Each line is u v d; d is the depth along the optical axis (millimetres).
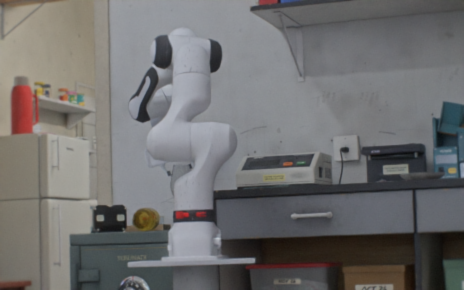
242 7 3924
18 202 5870
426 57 3681
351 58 3770
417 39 3696
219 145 2988
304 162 3479
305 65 3825
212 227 2969
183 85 3050
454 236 3577
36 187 5840
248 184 3510
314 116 3799
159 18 4033
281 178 3473
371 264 3473
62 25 7276
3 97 6507
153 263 2843
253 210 3346
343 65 3778
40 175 5851
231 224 3367
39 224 5820
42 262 5804
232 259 2841
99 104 4075
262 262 3795
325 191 3270
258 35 3894
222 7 3950
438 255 3492
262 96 3870
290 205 3307
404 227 3183
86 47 7595
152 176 3990
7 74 6566
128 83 4054
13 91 6015
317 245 3733
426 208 3166
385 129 3709
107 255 3508
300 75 3815
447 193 3149
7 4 6586
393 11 3644
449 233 3583
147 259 3459
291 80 3838
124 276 3481
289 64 3845
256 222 3340
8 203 5891
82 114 7209
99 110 4073
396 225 3192
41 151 5849
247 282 3633
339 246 3706
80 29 7524
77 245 3551
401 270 3278
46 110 6999
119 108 4058
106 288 3500
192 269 2944
